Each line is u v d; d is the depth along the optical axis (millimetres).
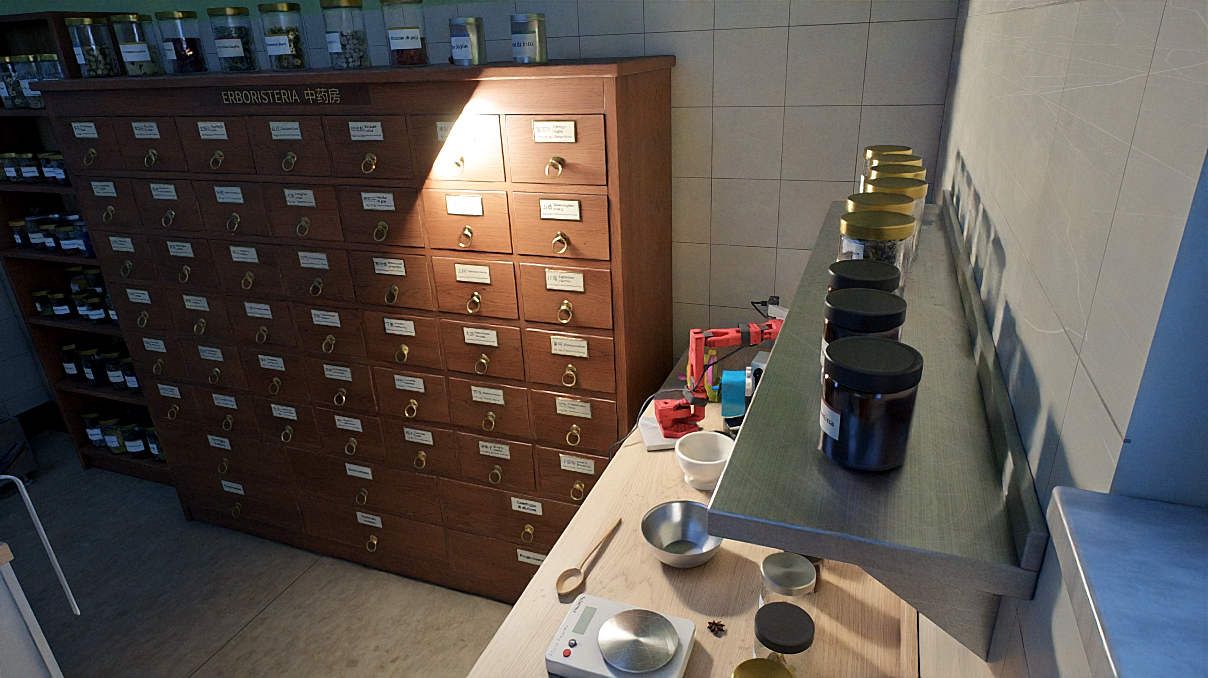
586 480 2088
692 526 1382
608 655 1075
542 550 2268
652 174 1931
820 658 1105
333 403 2353
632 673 1055
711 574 1287
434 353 2110
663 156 2008
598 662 1076
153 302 2486
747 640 1144
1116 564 301
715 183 2074
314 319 2232
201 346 2482
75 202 3105
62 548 2823
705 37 1929
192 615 2454
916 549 479
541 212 1797
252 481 2686
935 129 1816
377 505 2474
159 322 2517
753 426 637
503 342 2002
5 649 1485
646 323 2025
